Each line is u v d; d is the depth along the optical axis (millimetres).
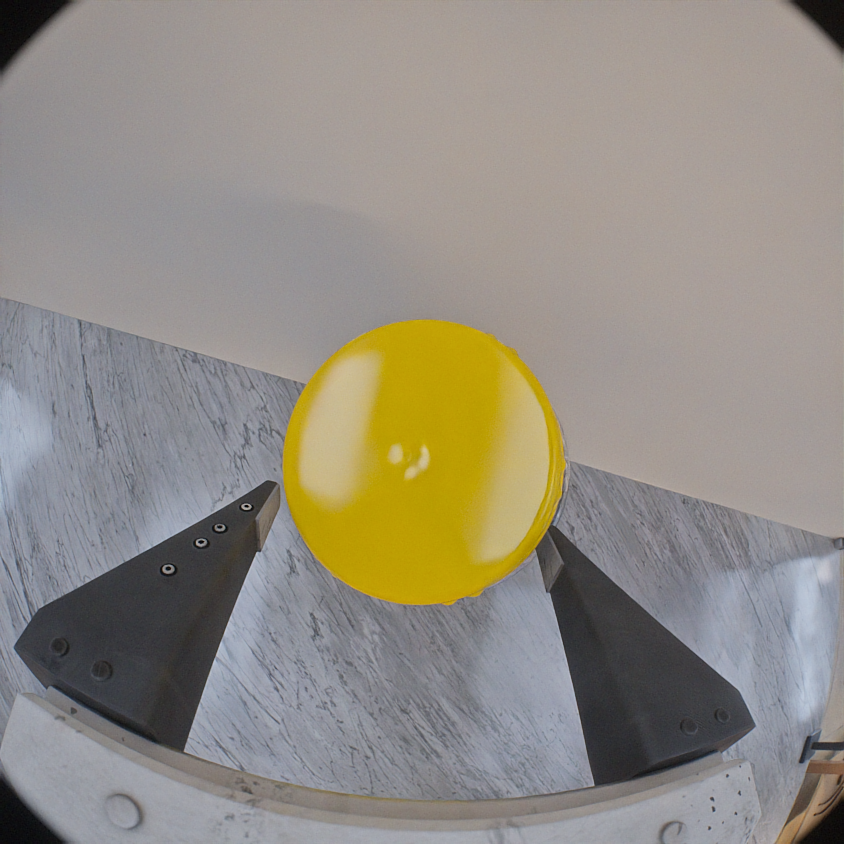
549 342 236
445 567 105
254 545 105
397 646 290
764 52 54
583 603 96
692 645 344
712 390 233
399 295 226
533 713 289
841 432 221
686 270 159
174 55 92
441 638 300
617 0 64
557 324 220
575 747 281
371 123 130
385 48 99
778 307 154
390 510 111
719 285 159
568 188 141
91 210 176
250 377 341
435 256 194
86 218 182
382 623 294
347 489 115
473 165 142
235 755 220
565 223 158
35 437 261
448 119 124
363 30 92
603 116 108
